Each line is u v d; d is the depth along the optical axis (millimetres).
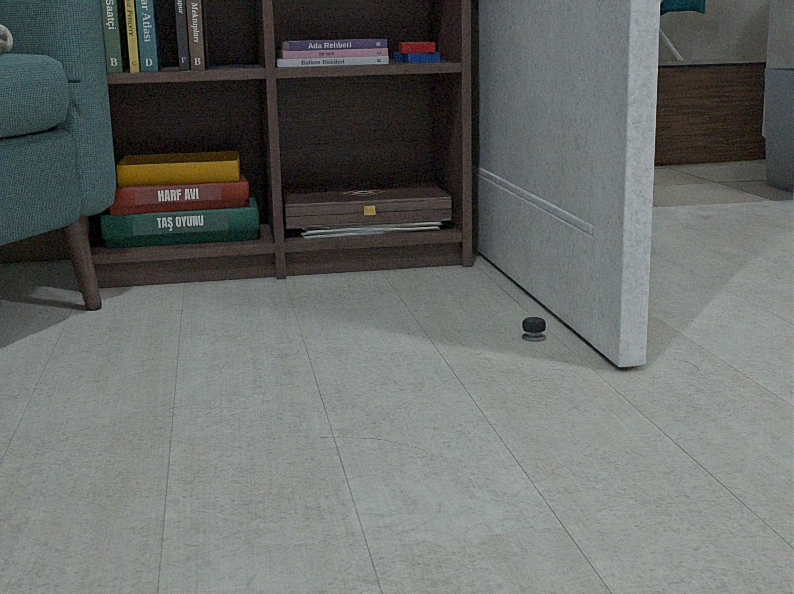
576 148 1533
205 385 1402
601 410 1279
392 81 2214
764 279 1891
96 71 1679
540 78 1677
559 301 1640
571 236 1562
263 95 2011
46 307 1817
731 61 3458
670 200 2729
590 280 1494
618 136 1352
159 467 1143
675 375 1397
